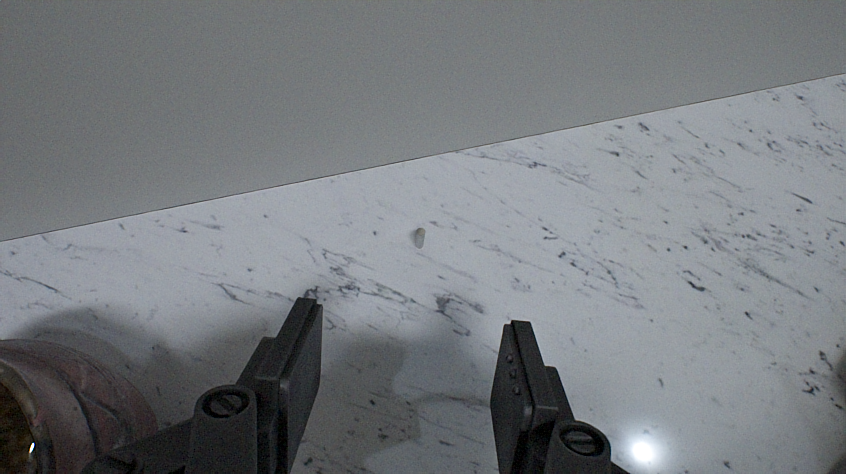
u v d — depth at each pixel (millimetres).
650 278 254
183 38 145
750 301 253
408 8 154
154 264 249
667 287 254
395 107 210
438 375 240
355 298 248
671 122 275
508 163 267
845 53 259
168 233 253
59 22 130
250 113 190
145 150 198
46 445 143
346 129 218
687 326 249
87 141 184
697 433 237
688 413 239
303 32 154
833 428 239
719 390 242
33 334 240
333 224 257
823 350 248
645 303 251
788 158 272
